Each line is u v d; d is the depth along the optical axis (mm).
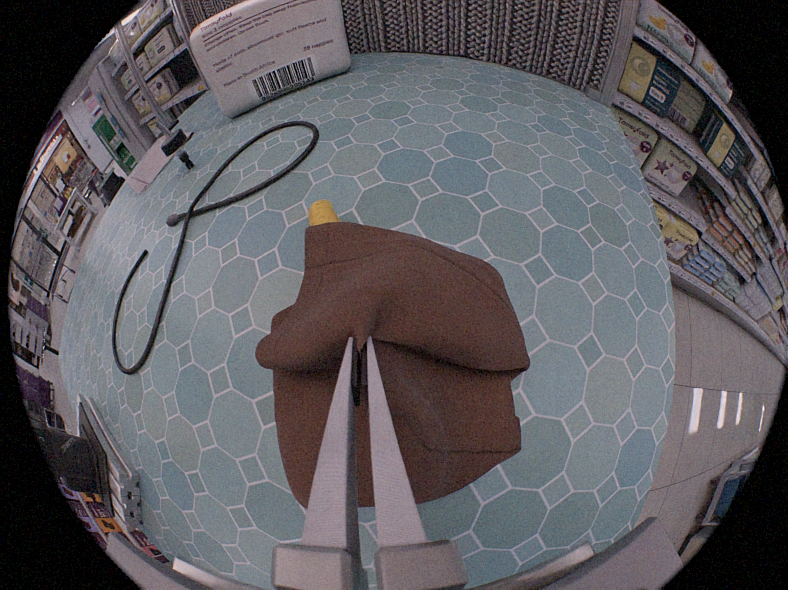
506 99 326
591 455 150
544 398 175
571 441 158
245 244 247
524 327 197
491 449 154
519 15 266
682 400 784
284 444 154
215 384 194
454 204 244
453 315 140
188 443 171
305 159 288
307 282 194
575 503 135
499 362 153
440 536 140
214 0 216
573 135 290
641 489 122
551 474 150
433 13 322
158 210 300
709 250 680
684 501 467
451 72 372
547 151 273
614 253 215
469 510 147
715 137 275
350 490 52
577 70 326
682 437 694
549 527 130
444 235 232
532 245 223
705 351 845
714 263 681
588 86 332
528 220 233
